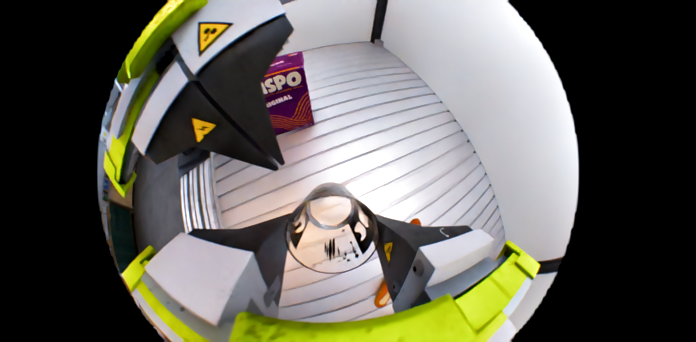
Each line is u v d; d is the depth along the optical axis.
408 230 0.060
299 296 0.282
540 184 0.140
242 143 0.056
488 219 0.346
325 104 0.459
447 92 0.443
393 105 0.467
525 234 0.195
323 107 0.459
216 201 0.339
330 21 0.468
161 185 1.093
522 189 0.227
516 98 0.168
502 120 0.258
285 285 0.291
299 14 0.385
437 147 0.420
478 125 0.370
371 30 0.568
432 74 0.464
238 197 0.358
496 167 0.340
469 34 0.195
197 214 0.296
